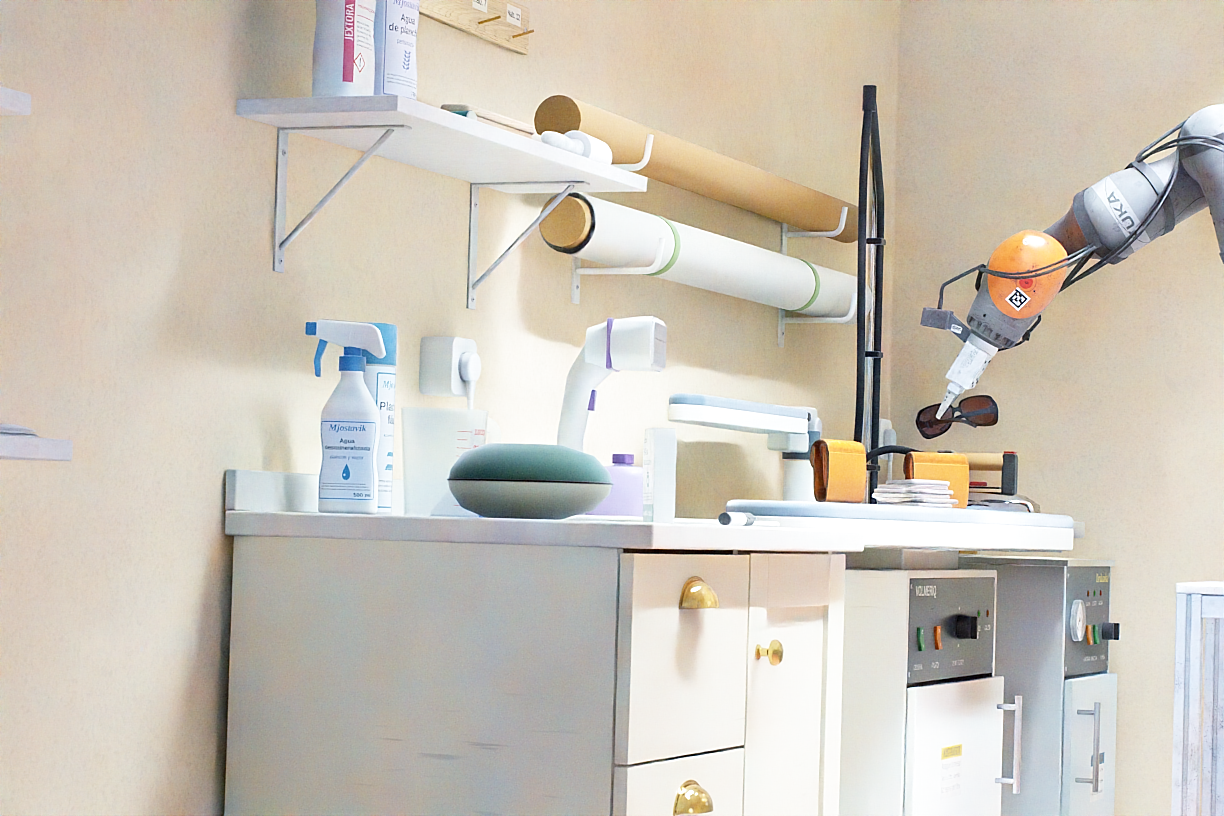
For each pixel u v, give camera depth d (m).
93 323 3.334
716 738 3.677
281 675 3.572
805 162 5.680
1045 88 6.118
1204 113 5.032
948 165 6.188
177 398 3.508
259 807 3.574
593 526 3.426
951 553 5.109
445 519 3.496
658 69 4.951
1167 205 5.079
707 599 3.569
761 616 3.829
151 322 3.450
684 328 5.082
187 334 3.527
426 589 3.505
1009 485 5.485
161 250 3.469
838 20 5.859
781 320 5.544
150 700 3.460
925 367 6.187
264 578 3.586
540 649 3.448
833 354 5.859
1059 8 6.115
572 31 4.607
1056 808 5.577
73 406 3.298
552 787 3.434
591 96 4.682
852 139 5.955
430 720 3.496
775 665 3.802
